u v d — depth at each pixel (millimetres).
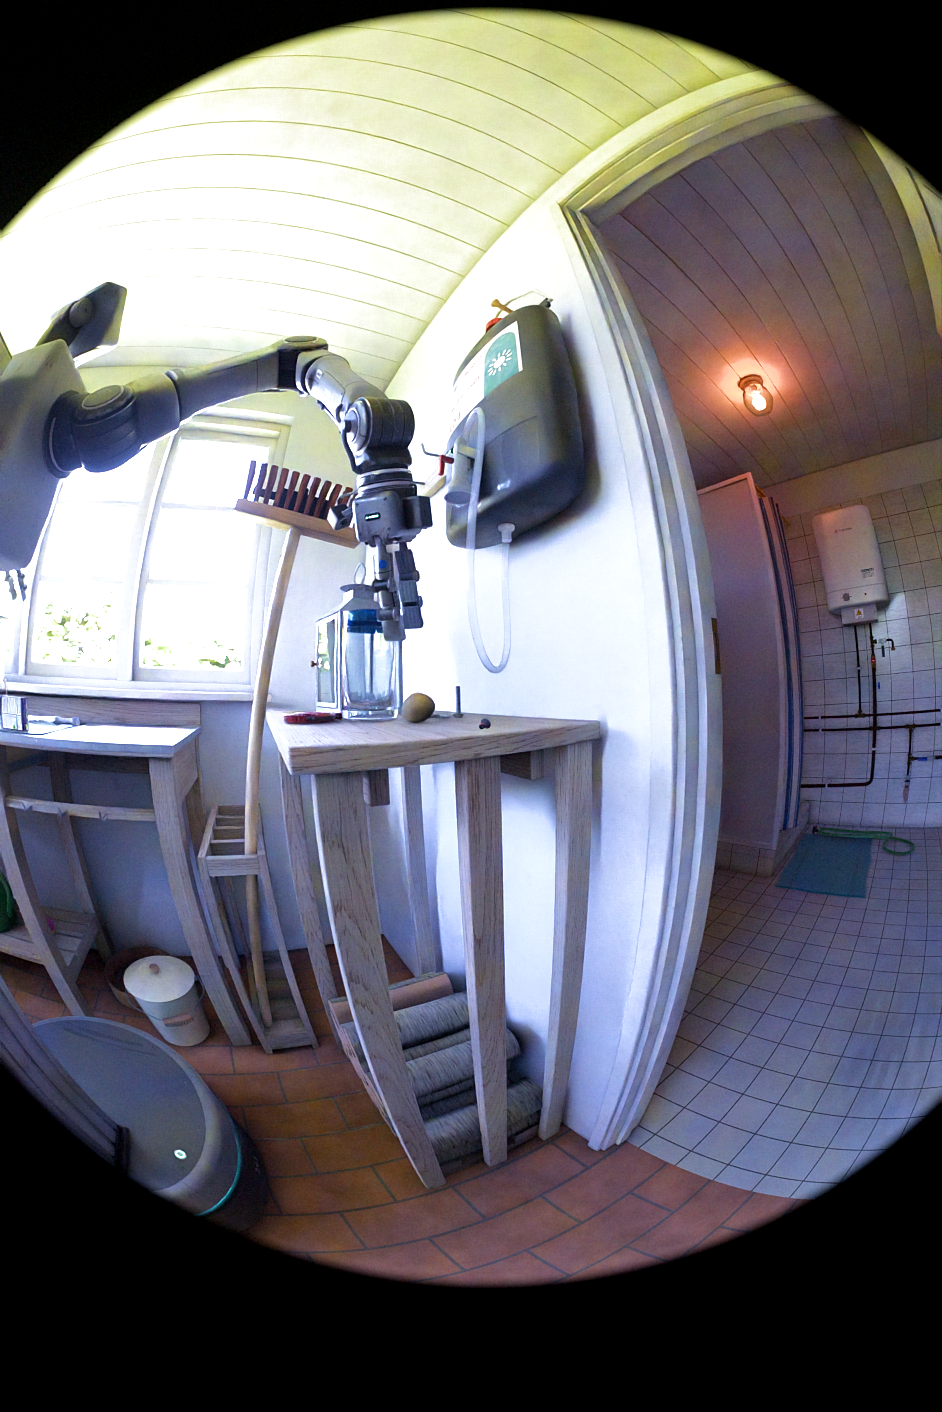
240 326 880
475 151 395
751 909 1114
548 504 477
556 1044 374
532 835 560
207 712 1023
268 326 924
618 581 450
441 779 814
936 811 1032
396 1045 262
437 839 827
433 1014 514
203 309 739
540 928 525
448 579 813
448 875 782
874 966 493
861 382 924
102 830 744
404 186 496
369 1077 345
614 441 449
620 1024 363
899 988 337
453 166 444
